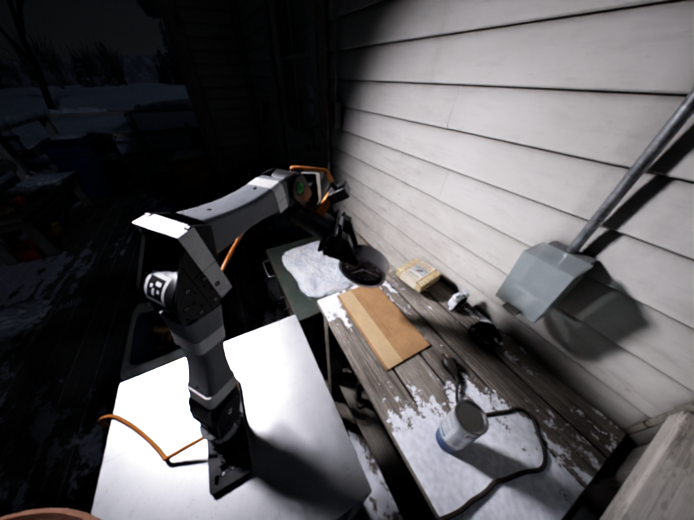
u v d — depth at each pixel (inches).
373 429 37.63
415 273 31.15
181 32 89.30
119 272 79.52
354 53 37.46
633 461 17.64
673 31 12.87
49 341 59.03
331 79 46.05
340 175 54.31
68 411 46.82
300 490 16.40
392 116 33.55
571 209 18.81
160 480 16.79
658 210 15.08
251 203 13.43
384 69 32.40
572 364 22.32
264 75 84.81
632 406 19.28
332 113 45.52
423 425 19.78
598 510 19.83
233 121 113.58
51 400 48.40
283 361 23.74
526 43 18.47
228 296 71.04
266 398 21.03
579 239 18.00
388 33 29.98
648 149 13.94
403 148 33.46
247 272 79.65
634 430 19.27
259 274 78.27
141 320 59.31
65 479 39.02
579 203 18.32
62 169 113.33
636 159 15.16
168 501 15.97
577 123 17.18
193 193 127.63
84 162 115.42
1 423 45.22
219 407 15.63
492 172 23.51
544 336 23.56
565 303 21.12
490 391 21.92
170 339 54.01
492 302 28.18
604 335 19.25
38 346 57.95
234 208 12.59
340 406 47.65
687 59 12.68
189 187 125.13
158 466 17.38
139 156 157.13
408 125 31.84
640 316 17.26
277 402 20.78
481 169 24.41
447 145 27.25
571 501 16.28
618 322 18.35
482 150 23.91
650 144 13.87
